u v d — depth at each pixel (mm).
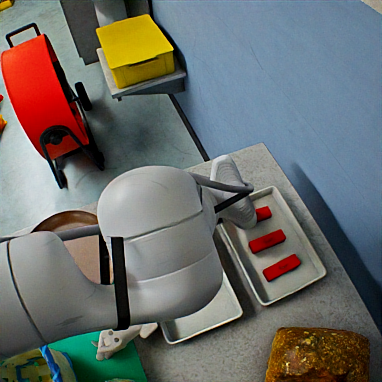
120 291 166
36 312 145
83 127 1716
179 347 469
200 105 1407
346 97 485
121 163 1768
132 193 178
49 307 149
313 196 727
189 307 181
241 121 1005
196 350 465
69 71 2323
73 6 1897
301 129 672
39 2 3332
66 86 1433
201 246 190
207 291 188
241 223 355
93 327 162
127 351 467
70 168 1778
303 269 520
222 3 776
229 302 501
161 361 458
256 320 484
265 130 857
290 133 727
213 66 1050
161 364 456
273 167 644
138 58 1273
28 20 3044
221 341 470
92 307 160
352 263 643
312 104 593
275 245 549
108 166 1764
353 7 377
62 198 1669
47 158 1396
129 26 1448
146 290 180
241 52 802
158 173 189
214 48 973
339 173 590
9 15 3253
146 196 178
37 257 155
